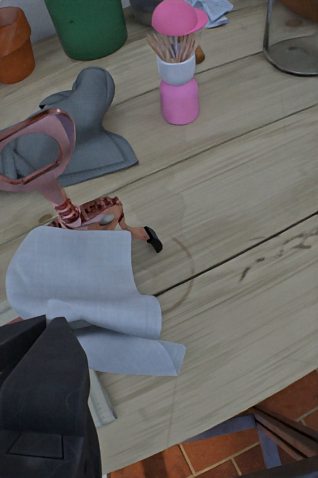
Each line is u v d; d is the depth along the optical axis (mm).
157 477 808
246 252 277
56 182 154
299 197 295
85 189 324
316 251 270
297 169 308
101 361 153
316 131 327
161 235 293
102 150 335
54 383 68
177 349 245
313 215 293
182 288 269
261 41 404
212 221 293
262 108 348
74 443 60
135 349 170
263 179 307
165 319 259
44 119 122
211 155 326
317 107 342
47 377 71
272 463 685
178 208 303
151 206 307
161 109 362
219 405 226
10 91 412
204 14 255
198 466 811
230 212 295
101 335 155
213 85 372
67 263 190
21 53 382
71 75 409
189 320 257
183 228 293
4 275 291
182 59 277
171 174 320
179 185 314
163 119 354
